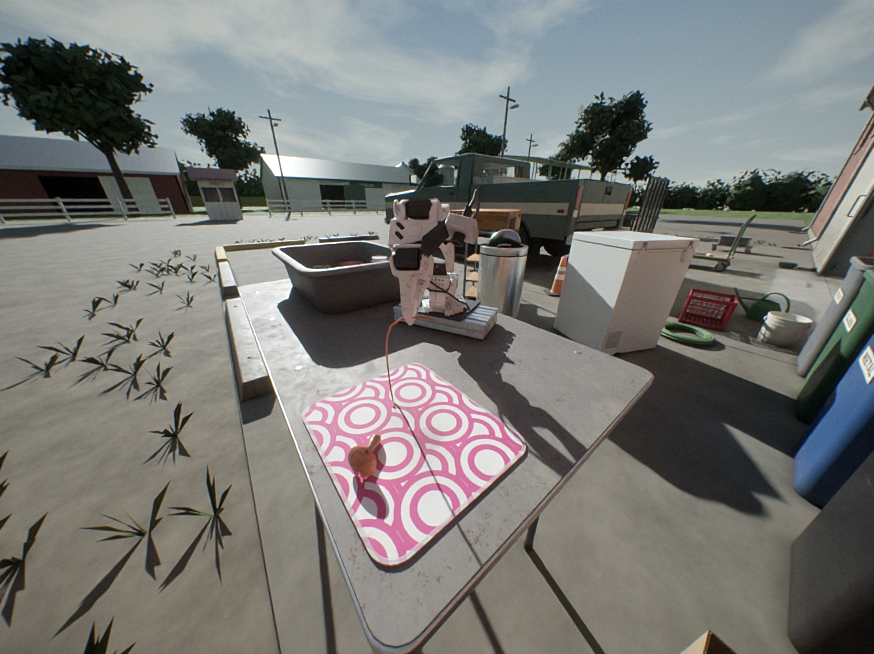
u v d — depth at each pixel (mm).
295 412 417
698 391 1638
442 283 593
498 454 347
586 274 2015
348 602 758
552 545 891
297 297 919
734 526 943
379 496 295
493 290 1978
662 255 1728
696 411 1478
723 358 1998
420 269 334
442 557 247
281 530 924
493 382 491
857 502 680
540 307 2955
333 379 495
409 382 484
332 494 300
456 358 566
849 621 574
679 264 1802
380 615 211
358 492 299
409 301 342
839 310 1588
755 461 1187
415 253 334
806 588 707
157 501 937
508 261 1865
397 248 344
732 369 1863
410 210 369
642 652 673
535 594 777
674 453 1226
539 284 3801
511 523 274
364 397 446
